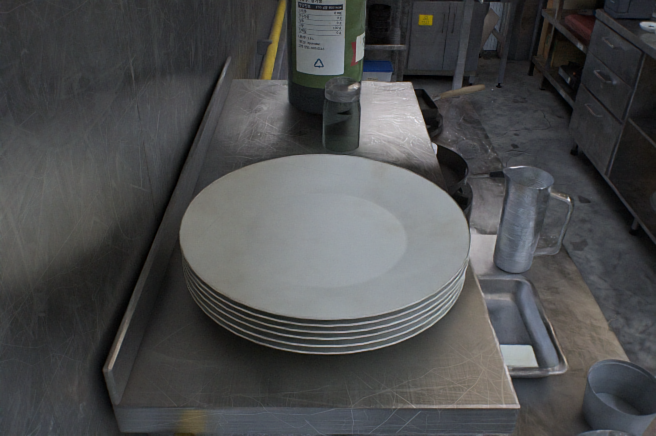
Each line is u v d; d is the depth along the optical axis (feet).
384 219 1.758
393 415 1.362
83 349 1.217
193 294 1.555
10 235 0.921
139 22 1.567
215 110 2.528
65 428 1.131
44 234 1.037
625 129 9.746
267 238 1.665
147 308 1.549
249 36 4.007
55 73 1.071
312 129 2.552
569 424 3.183
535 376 3.404
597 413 3.079
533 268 4.307
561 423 3.188
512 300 3.993
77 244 1.181
